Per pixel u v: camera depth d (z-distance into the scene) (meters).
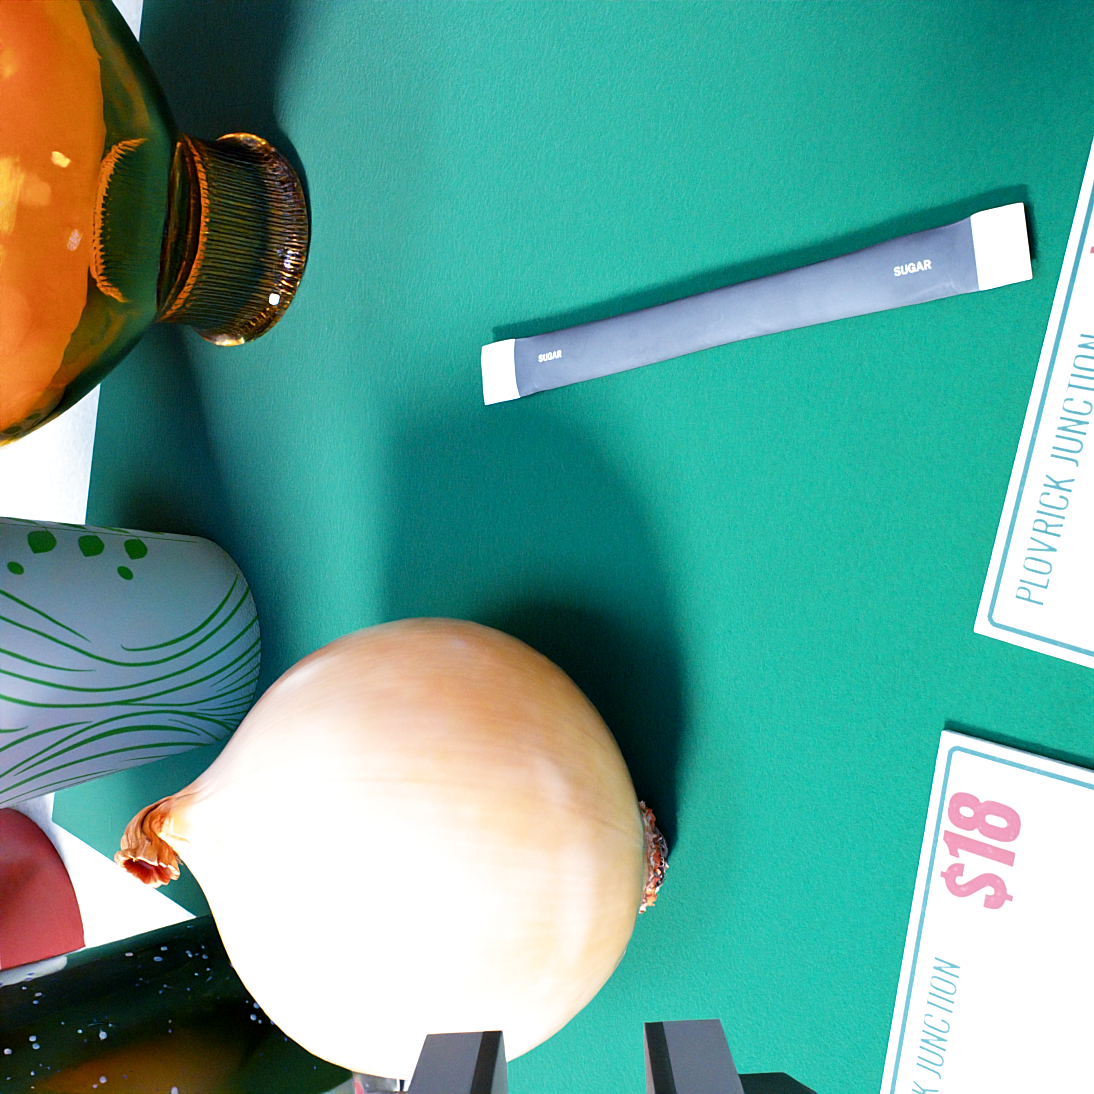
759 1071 0.242
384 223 0.295
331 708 0.215
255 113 0.321
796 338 0.233
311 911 0.204
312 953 0.204
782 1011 0.238
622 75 0.255
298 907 0.205
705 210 0.244
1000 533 0.210
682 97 0.246
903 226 0.221
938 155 0.217
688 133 0.246
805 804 0.234
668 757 0.252
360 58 0.298
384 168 0.294
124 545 0.306
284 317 0.316
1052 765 0.206
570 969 0.212
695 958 0.249
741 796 0.242
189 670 0.305
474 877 0.202
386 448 0.296
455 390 0.283
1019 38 0.208
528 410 0.271
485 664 0.222
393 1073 0.217
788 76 0.233
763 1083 0.111
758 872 0.241
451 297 0.283
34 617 0.272
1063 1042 0.206
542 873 0.206
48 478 0.386
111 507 0.362
